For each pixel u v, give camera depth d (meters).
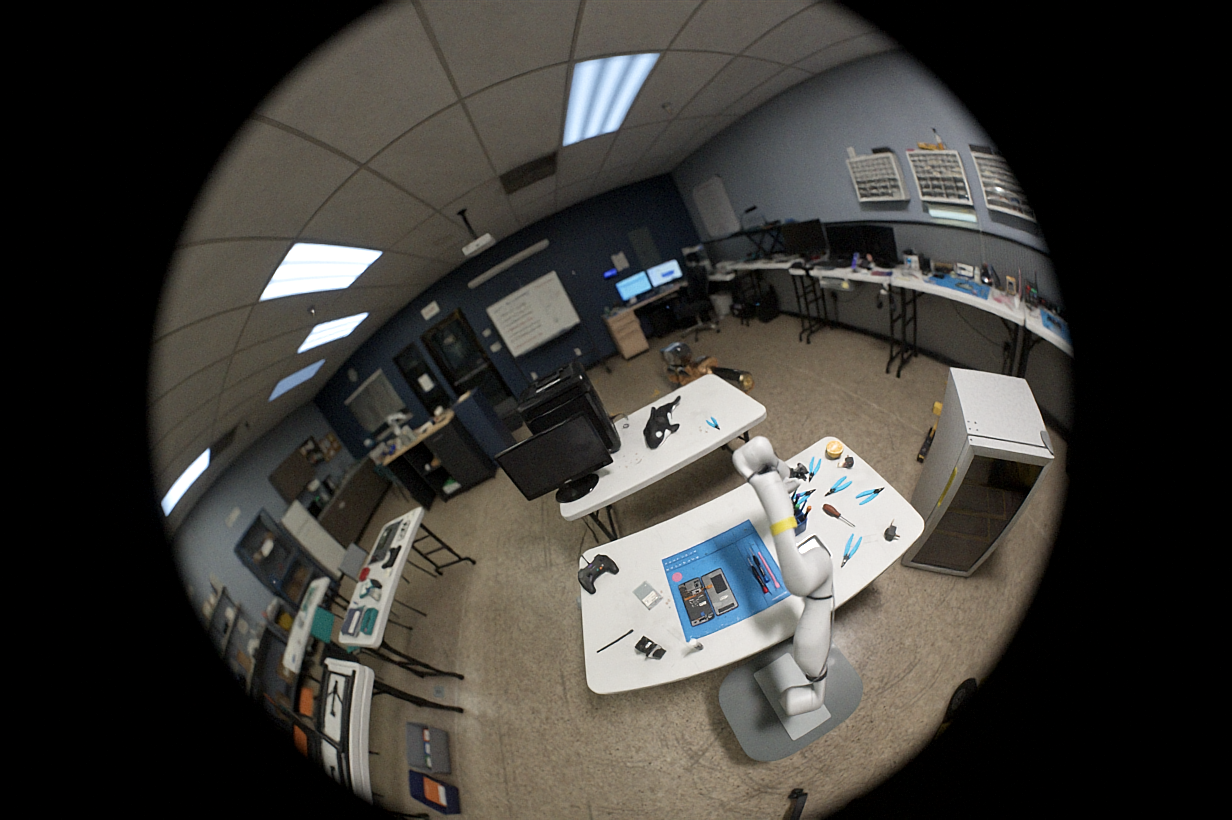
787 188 2.105
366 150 0.589
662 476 1.318
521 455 1.299
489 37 0.316
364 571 1.322
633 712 0.778
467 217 2.297
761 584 0.655
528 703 0.919
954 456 0.441
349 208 0.897
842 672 0.414
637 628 0.717
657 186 3.936
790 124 1.406
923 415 1.179
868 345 2.071
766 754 0.284
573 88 0.944
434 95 0.533
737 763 0.368
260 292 0.671
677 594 0.768
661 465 1.337
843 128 0.961
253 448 1.992
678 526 1.003
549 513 2.314
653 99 1.303
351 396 4.173
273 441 2.529
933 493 0.580
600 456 1.361
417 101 0.507
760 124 1.705
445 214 1.926
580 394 1.382
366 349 3.938
